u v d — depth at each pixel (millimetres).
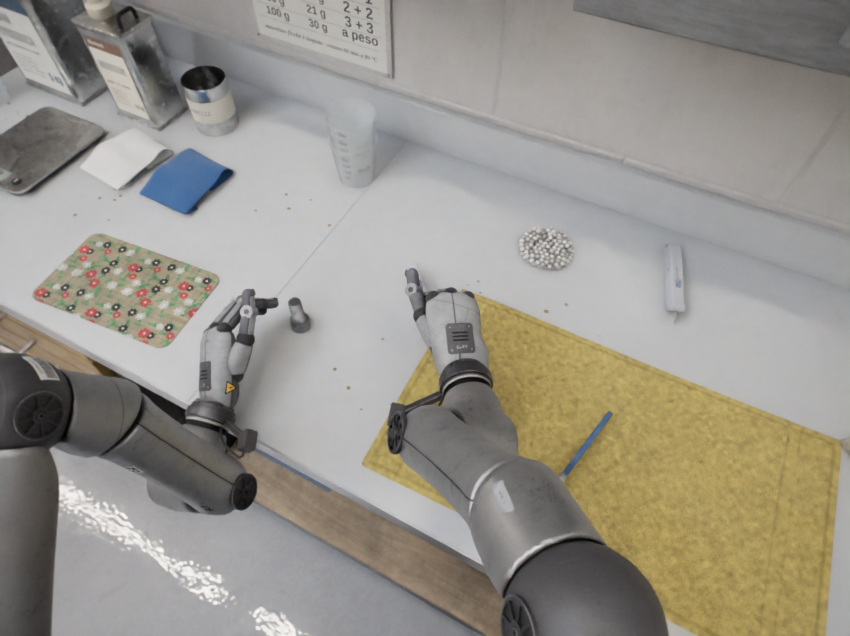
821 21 497
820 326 925
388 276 982
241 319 788
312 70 1174
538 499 394
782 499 763
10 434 464
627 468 786
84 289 962
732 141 900
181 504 712
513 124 1066
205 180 1090
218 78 1173
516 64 975
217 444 755
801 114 827
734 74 829
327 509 1442
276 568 1559
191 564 1565
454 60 1026
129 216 1061
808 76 789
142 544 1595
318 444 808
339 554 1579
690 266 996
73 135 1164
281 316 934
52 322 926
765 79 815
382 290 965
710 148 924
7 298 953
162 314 933
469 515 433
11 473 468
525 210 1073
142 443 581
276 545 1592
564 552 352
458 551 728
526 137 1054
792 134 852
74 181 1114
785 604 692
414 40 1035
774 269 992
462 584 1345
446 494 486
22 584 481
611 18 573
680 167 972
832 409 842
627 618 318
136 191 1099
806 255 958
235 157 1156
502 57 980
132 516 1638
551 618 324
